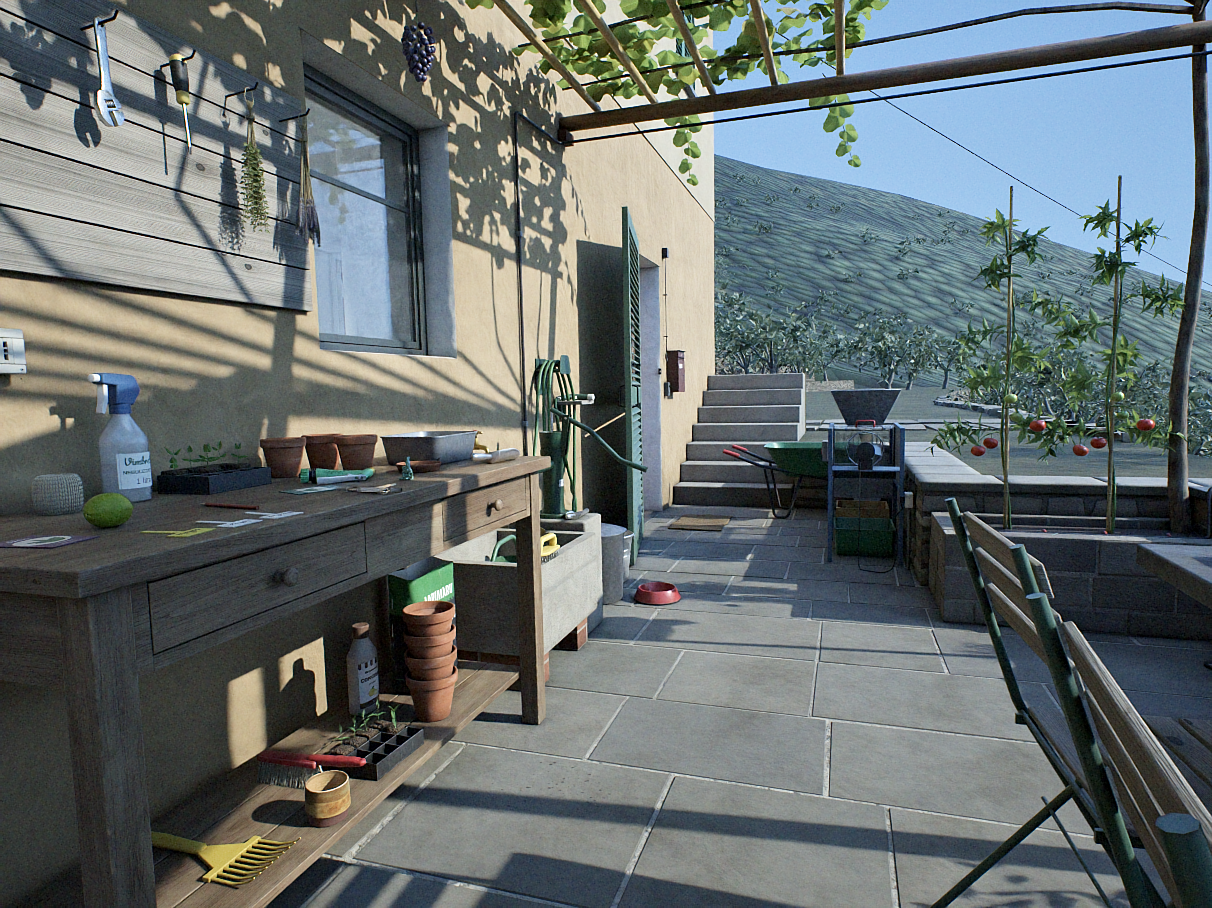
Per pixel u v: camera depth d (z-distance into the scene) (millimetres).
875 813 1793
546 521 3136
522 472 2100
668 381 6355
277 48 1990
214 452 1802
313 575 1327
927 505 3740
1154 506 3429
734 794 1890
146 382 1624
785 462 5746
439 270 2921
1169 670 2630
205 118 1743
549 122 3813
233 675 1863
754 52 3452
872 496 4817
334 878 1602
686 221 7094
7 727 1360
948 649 2883
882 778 1953
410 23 2594
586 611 2926
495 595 2524
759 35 3105
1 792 1351
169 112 1650
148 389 1629
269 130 1936
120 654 967
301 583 1298
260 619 1207
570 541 3042
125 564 942
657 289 6110
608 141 4755
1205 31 3018
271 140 1943
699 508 6386
